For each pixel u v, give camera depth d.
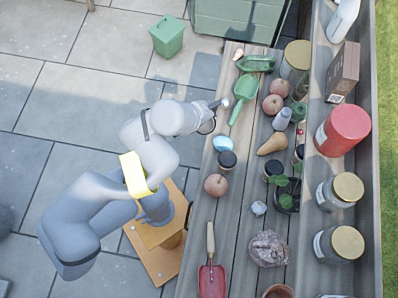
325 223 0.782
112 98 2.240
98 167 2.042
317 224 0.780
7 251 1.836
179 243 1.844
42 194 1.968
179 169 2.045
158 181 0.652
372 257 0.672
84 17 2.522
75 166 2.042
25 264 1.811
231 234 1.090
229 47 1.398
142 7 2.572
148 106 2.220
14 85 2.269
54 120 2.166
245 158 1.198
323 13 1.045
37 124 2.152
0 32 2.450
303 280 0.731
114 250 1.848
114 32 2.469
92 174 0.684
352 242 0.656
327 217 0.787
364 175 0.774
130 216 0.922
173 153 0.652
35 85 2.271
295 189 1.062
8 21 2.493
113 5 2.575
